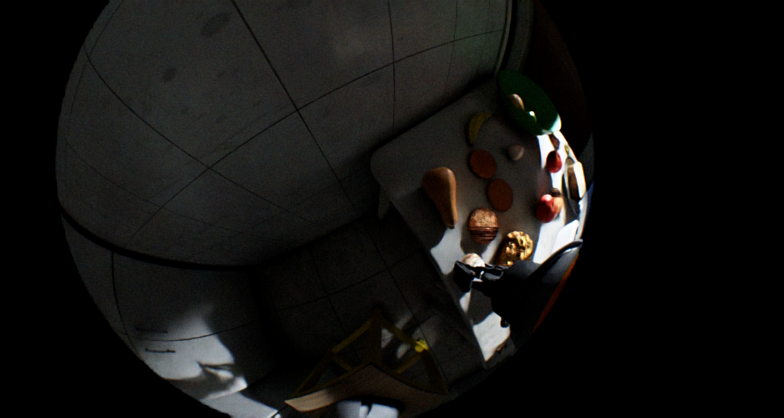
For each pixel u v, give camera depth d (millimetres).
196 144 218
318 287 835
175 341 216
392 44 222
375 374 186
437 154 331
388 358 476
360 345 574
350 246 915
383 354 502
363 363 233
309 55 196
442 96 387
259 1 122
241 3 115
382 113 346
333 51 204
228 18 122
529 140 238
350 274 827
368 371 197
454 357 312
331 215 730
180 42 113
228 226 446
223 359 317
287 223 599
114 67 72
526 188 203
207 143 227
